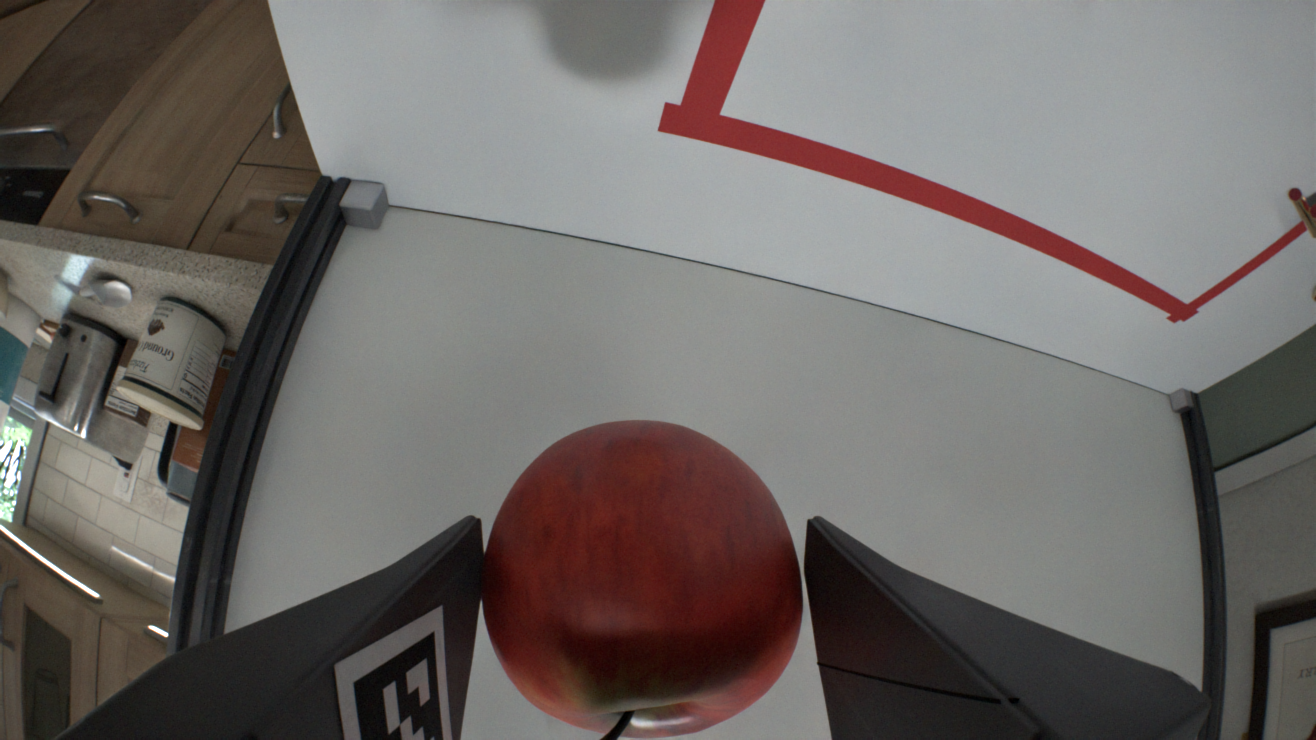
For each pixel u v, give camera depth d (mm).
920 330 468
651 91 292
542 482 92
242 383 291
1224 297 352
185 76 542
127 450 641
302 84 280
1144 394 535
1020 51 222
